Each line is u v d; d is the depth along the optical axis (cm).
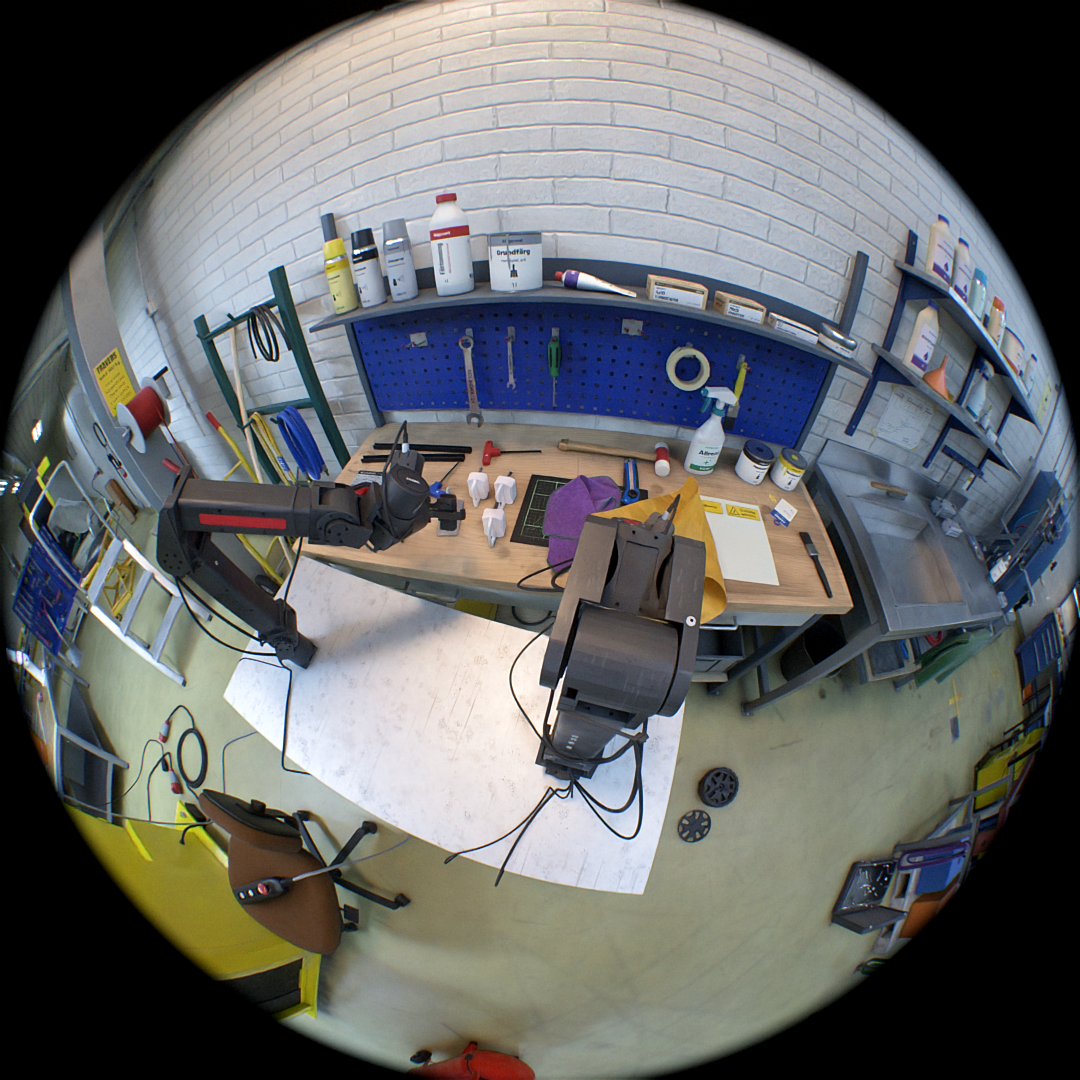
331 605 62.8
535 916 71.3
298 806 91.2
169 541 23.3
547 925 68.3
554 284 63.1
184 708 104.8
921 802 52.9
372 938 54.6
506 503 80.6
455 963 52.3
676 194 44.8
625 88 23.1
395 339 79.9
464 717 50.0
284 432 91.1
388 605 63.1
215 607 152.2
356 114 25.5
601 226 55.4
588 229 56.5
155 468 77.1
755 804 92.2
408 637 58.9
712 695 126.7
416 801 40.5
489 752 46.4
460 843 36.5
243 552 140.7
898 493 77.6
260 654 44.8
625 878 32.1
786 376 69.5
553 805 40.9
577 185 47.7
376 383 91.7
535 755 46.1
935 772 59.7
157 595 152.9
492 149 40.9
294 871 45.0
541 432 99.1
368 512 40.2
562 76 22.1
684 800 99.5
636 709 17.5
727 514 77.2
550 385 87.5
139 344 65.0
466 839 37.0
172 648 128.3
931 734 77.9
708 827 89.3
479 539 73.9
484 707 51.1
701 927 58.5
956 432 54.5
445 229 47.0
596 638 18.0
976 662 87.9
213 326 72.1
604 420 98.6
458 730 48.5
